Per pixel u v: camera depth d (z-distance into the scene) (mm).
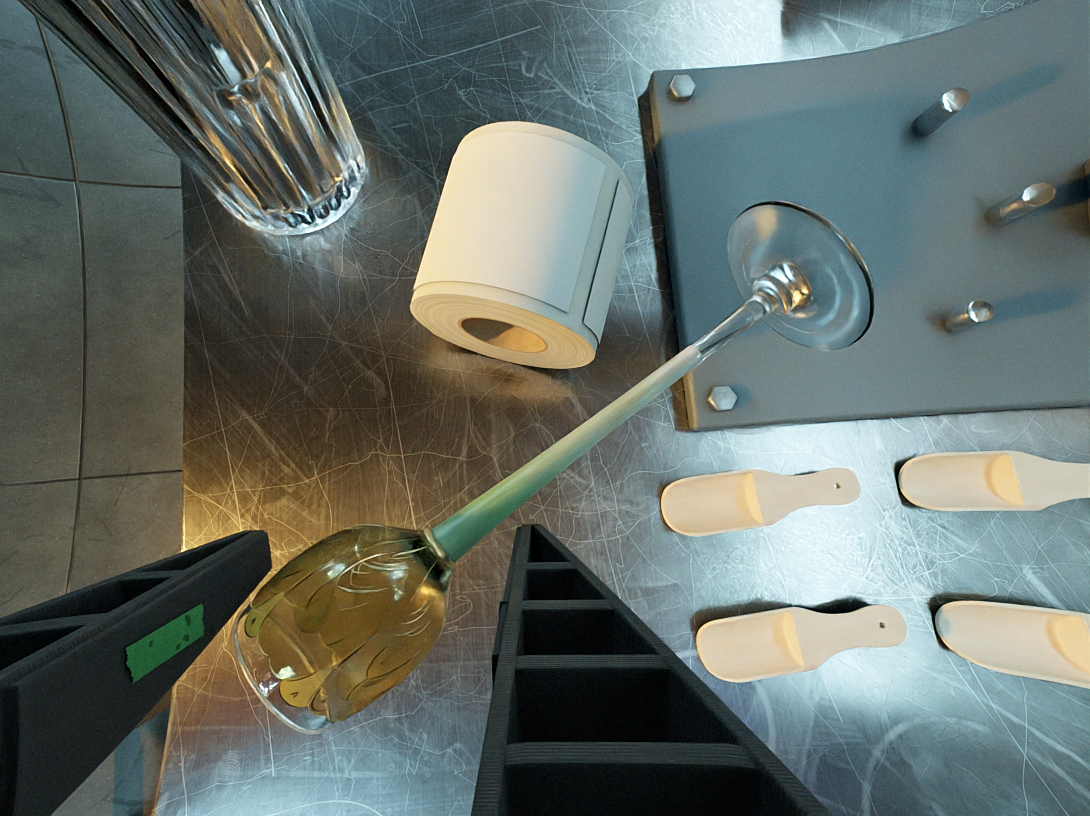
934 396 305
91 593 96
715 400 293
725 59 342
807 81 329
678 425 306
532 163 228
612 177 243
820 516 303
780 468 306
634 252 320
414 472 294
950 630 295
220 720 271
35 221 1184
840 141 325
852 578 299
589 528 295
